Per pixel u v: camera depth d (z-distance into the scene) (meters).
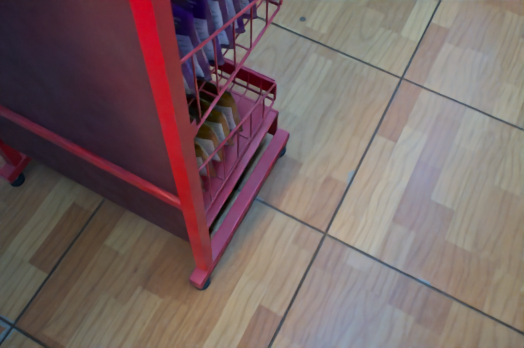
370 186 1.207
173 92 0.570
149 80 0.589
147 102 0.632
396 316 1.073
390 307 1.082
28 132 0.951
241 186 1.200
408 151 1.251
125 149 0.785
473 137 1.272
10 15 0.630
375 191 1.201
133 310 1.069
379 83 1.340
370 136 1.268
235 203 1.123
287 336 1.051
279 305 1.079
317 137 1.264
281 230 1.154
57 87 0.729
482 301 1.091
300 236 1.148
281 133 1.205
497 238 1.155
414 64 1.371
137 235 1.142
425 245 1.144
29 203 1.171
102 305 1.072
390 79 1.347
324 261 1.123
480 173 1.228
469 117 1.299
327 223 1.163
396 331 1.060
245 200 1.127
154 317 1.063
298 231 1.153
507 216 1.179
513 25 1.439
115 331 1.049
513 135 1.277
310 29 1.418
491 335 1.060
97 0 0.516
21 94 0.819
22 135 0.983
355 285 1.101
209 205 0.996
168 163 0.747
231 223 1.102
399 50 1.391
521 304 1.090
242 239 1.142
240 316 1.067
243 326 1.058
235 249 1.132
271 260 1.122
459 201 1.194
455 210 1.184
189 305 1.075
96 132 0.789
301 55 1.377
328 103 1.309
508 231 1.163
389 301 1.087
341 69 1.358
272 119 1.141
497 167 1.236
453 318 1.074
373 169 1.227
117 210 1.168
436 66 1.369
